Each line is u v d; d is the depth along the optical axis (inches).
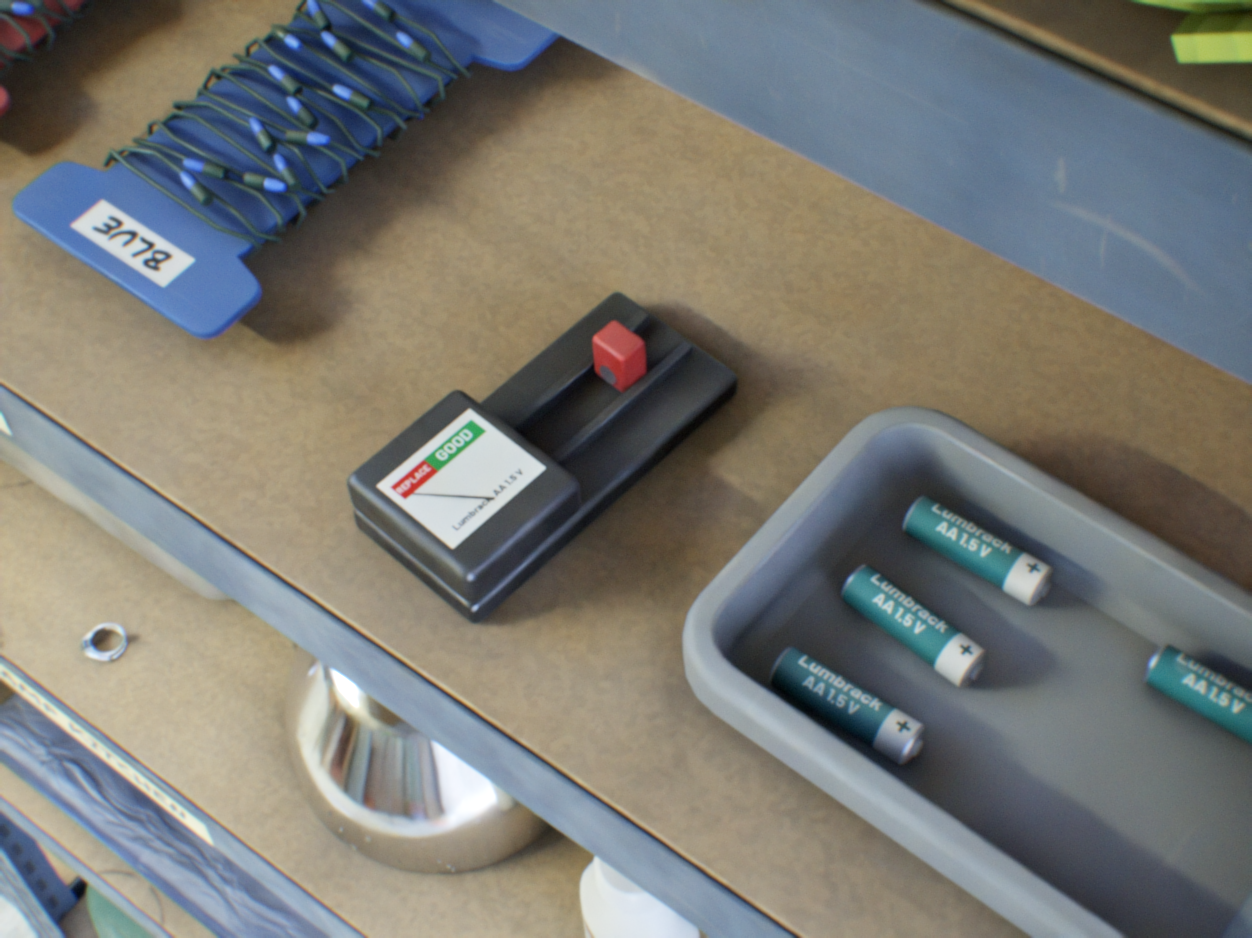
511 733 24.31
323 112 29.39
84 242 28.47
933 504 25.13
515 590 25.40
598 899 33.19
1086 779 23.38
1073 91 10.70
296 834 39.14
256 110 29.87
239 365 27.92
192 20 32.22
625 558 25.71
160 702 41.05
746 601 24.27
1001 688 24.15
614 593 25.40
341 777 37.17
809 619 24.85
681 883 23.72
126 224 28.62
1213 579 23.70
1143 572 24.18
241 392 27.64
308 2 30.58
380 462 25.34
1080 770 23.45
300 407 27.43
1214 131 10.29
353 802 37.26
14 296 28.90
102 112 31.07
